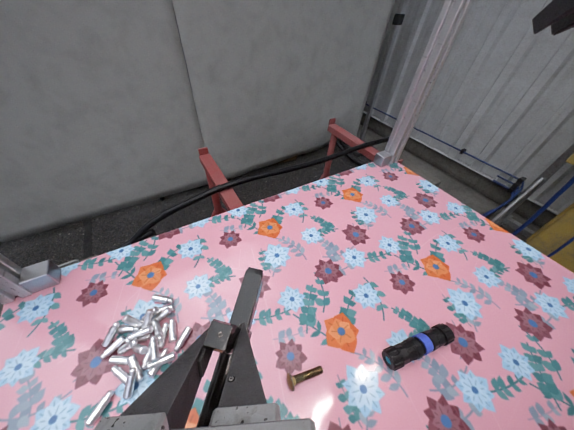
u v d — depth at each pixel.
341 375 0.345
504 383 0.346
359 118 2.073
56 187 1.237
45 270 0.405
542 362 0.369
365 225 0.562
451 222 0.582
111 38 0.985
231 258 0.480
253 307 0.192
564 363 0.369
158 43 1.072
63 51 0.941
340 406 0.319
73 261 1.164
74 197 1.314
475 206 1.778
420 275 0.471
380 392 0.332
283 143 1.849
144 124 1.255
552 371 0.360
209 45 1.177
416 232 0.553
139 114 1.214
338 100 1.820
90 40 0.959
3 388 0.317
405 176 0.716
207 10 1.086
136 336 0.349
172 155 1.441
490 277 0.475
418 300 0.433
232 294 0.425
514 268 0.493
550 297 0.449
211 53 1.203
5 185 1.120
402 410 0.319
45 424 0.294
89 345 0.358
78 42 0.946
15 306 0.394
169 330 0.369
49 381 0.325
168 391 0.109
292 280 0.451
